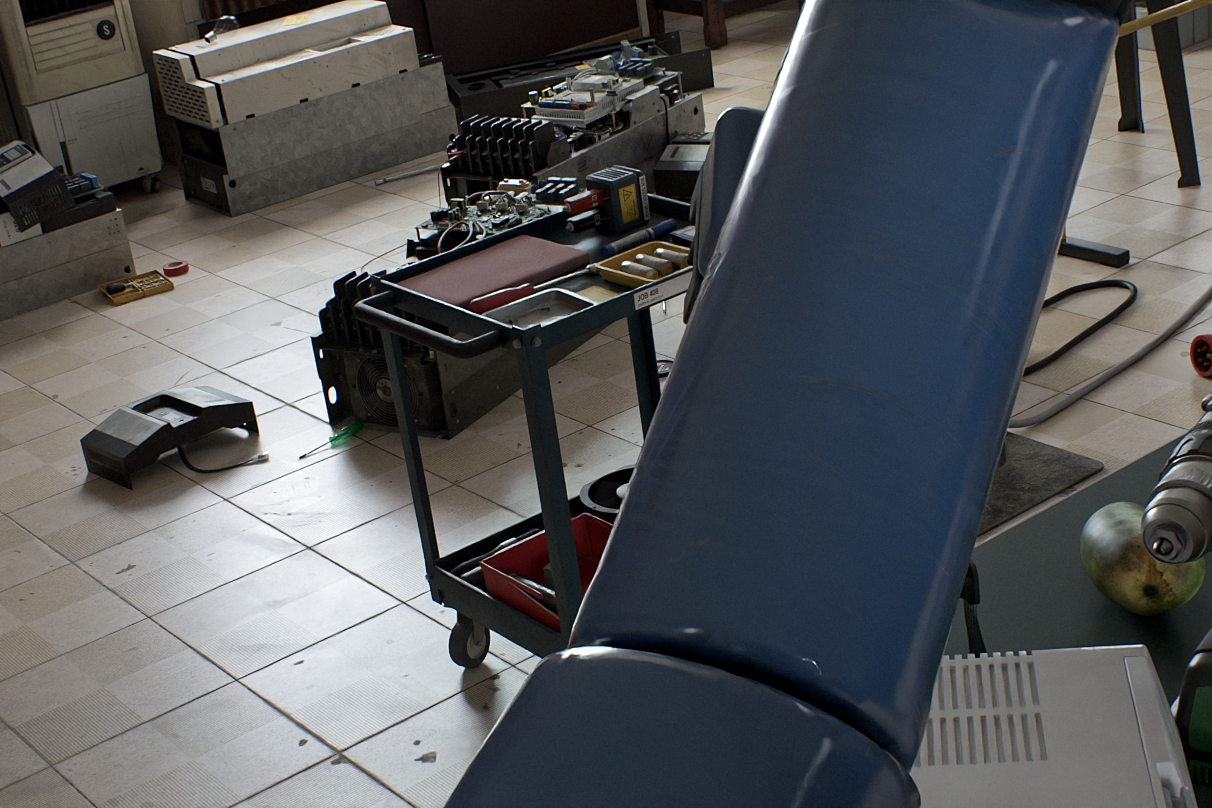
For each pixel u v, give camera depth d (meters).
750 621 0.389
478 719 2.916
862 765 0.381
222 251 5.126
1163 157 4.814
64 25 5.411
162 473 3.884
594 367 4.083
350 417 4.009
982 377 0.426
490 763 0.384
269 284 4.837
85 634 3.319
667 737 0.369
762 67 6.087
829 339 0.416
